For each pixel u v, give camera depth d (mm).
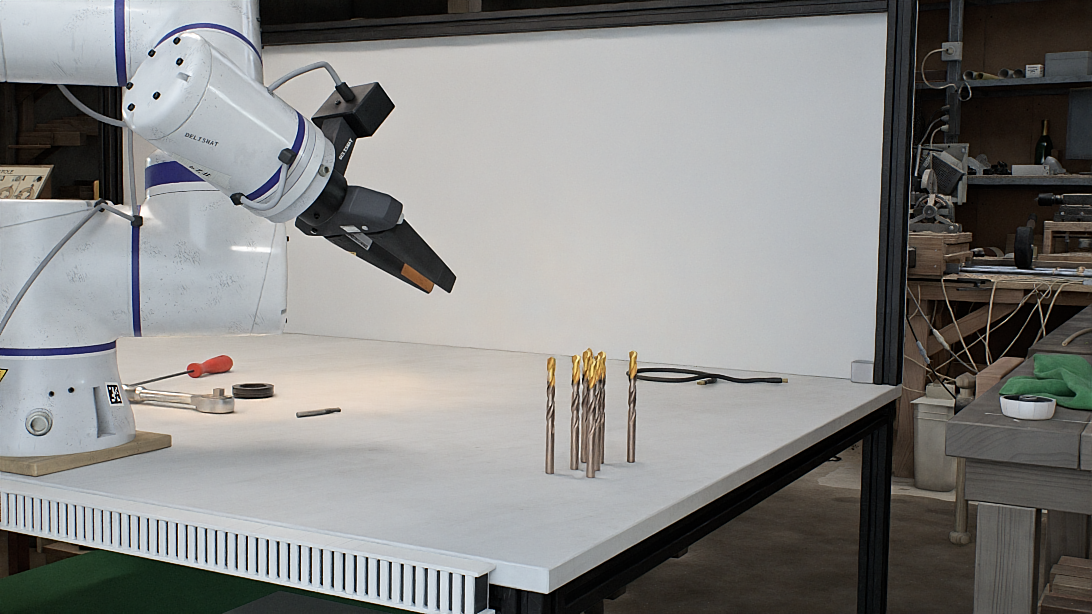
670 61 2374
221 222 1480
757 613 3407
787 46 2267
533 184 2529
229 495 1311
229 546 1196
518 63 2528
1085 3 6150
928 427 4879
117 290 1448
